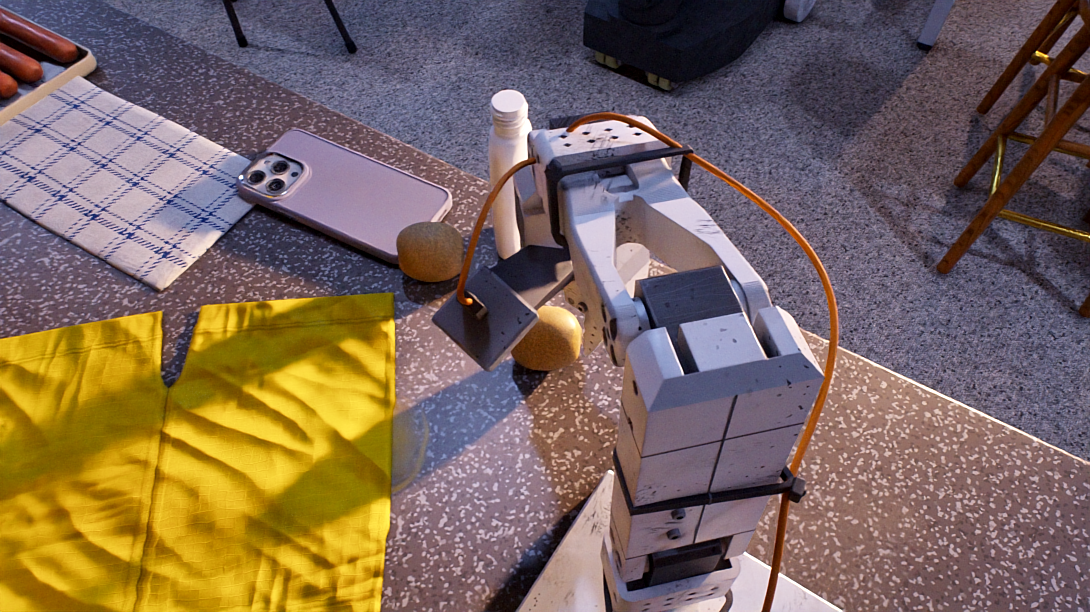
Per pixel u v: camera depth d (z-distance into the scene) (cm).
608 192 30.5
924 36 216.8
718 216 182.7
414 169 64.4
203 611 43.4
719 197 186.3
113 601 43.8
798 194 186.8
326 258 58.8
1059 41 221.7
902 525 46.4
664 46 195.4
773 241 178.0
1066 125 137.9
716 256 26.0
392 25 227.8
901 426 50.3
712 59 204.0
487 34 225.1
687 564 30.5
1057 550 45.6
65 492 47.6
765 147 196.5
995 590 44.2
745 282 24.4
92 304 56.3
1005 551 45.5
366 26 227.5
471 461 48.9
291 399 51.3
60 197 62.3
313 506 46.9
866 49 220.1
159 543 45.6
